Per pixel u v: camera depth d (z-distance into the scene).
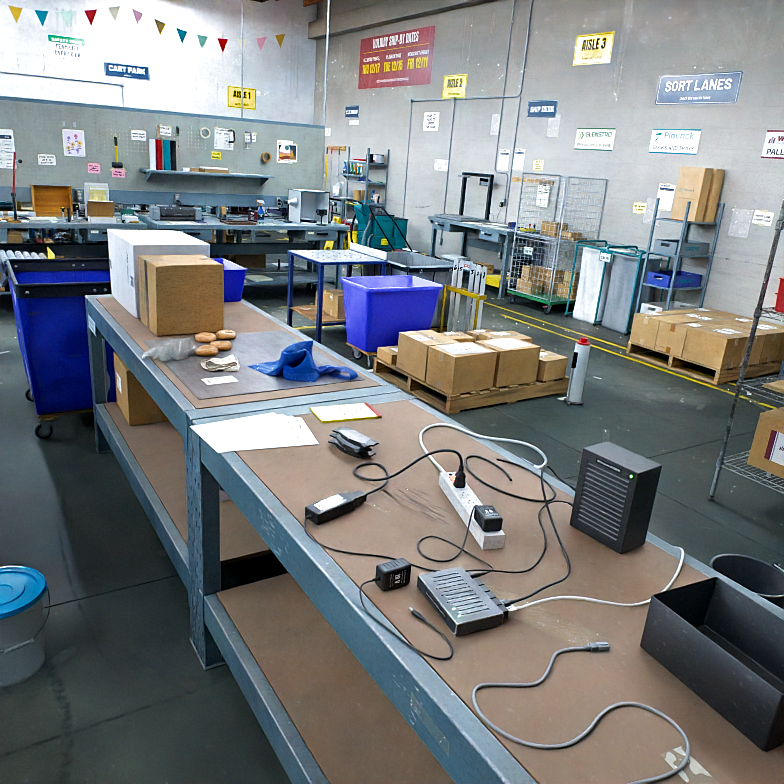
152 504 2.772
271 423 2.115
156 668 2.320
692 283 7.310
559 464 4.176
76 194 7.041
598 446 1.588
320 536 1.517
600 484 1.551
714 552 3.312
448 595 1.296
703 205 6.985
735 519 3.653
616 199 8.234
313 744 1.702
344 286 5.778
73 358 3.880
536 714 1.066
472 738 1.013
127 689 2.221
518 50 9.310
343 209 13.847
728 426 3.703
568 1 8.490
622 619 1.310
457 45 10.369
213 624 2.170
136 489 3.015
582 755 0.996
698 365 6.653
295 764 1.670
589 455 1.561
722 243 7.158
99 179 7.110
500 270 10.064
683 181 7.031
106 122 6.976
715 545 3.376
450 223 9.820
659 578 1.453
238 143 7.833
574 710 1.079
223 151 7.680
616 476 1.512
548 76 8.912
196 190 7.754
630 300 7.619
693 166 7.334
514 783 0.944
